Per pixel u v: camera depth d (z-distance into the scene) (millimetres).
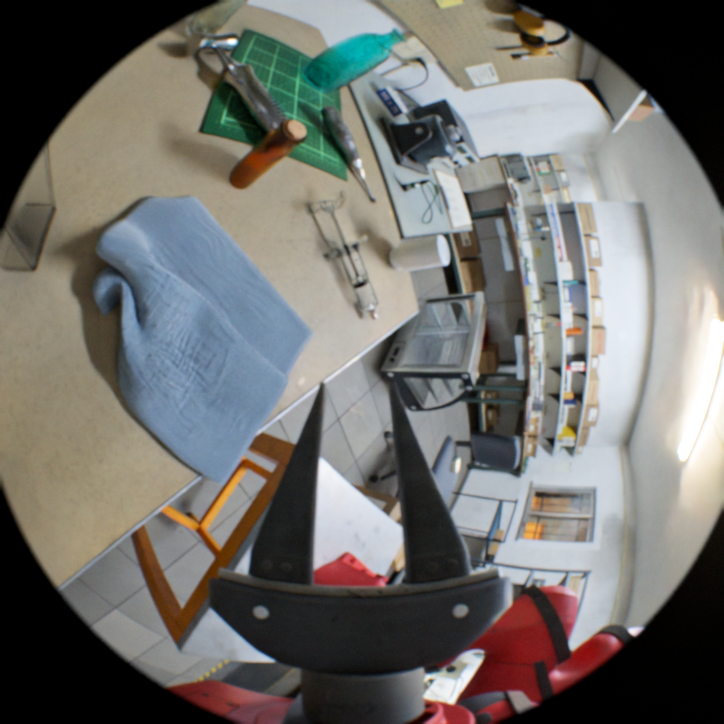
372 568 426
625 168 1400
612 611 741
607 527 1710
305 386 281
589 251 1936
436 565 84
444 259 375
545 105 1224
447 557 87
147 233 136
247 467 882
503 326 3163
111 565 426
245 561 229
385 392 1907
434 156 525
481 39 260
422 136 468
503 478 3233
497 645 142
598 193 2582
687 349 1039
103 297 112
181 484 167
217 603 60
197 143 158
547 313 2743
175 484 163
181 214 155
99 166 86
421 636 55
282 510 105
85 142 61
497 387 2833
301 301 277
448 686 857
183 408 173
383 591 81
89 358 113
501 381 3495
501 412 3680
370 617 63
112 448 123
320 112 274
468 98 681
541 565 1809
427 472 124
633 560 1085
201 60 111
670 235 1007
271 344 242
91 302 112
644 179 1087
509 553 2154
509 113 1557
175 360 168
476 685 99
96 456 110
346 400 1586
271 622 57
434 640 53
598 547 1569
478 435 1663
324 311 304
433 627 58
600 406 2674
